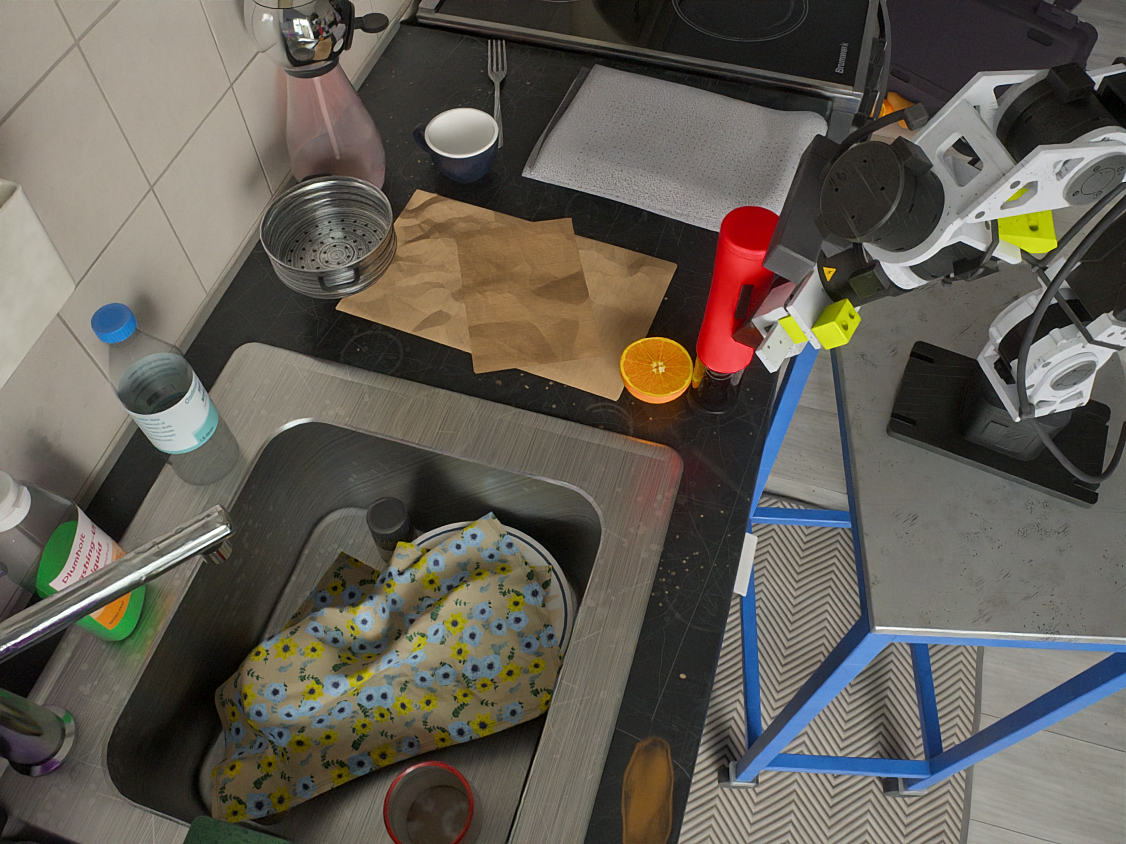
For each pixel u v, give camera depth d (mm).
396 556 876
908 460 880
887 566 821
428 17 1196
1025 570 816
